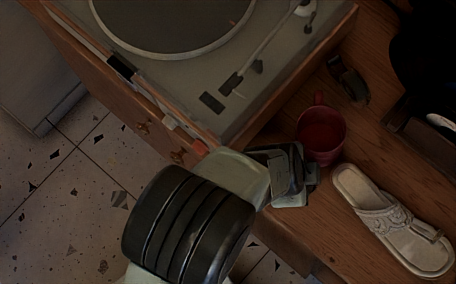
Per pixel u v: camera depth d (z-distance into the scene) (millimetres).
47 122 2118
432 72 1129
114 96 1650
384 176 1274
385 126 1286
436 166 1261
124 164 2122
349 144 1293
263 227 1603
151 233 667
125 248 683
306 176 1085
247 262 2025
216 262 652
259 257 2027
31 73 1880
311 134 1298
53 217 2095
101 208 2093
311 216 1264
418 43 1086
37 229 2089
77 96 2158
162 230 662
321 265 1744
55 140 2156
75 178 2121
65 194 2111
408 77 1207
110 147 2139
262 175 772
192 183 685
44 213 2100
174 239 659
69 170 2129
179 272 667
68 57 1690
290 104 1319
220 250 652
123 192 2101
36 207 2106
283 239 1517
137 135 2143
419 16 1164
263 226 1588
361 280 1230
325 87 1323
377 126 1298
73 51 1529
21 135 2167
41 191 2118
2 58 1730
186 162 1670
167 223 661
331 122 1276
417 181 1267
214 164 758
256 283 2009
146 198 669
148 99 1340
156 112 1332
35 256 2069
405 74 1206
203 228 659
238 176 753
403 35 1100
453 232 1240
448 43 1020
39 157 2145
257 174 769
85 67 1605
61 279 2047
